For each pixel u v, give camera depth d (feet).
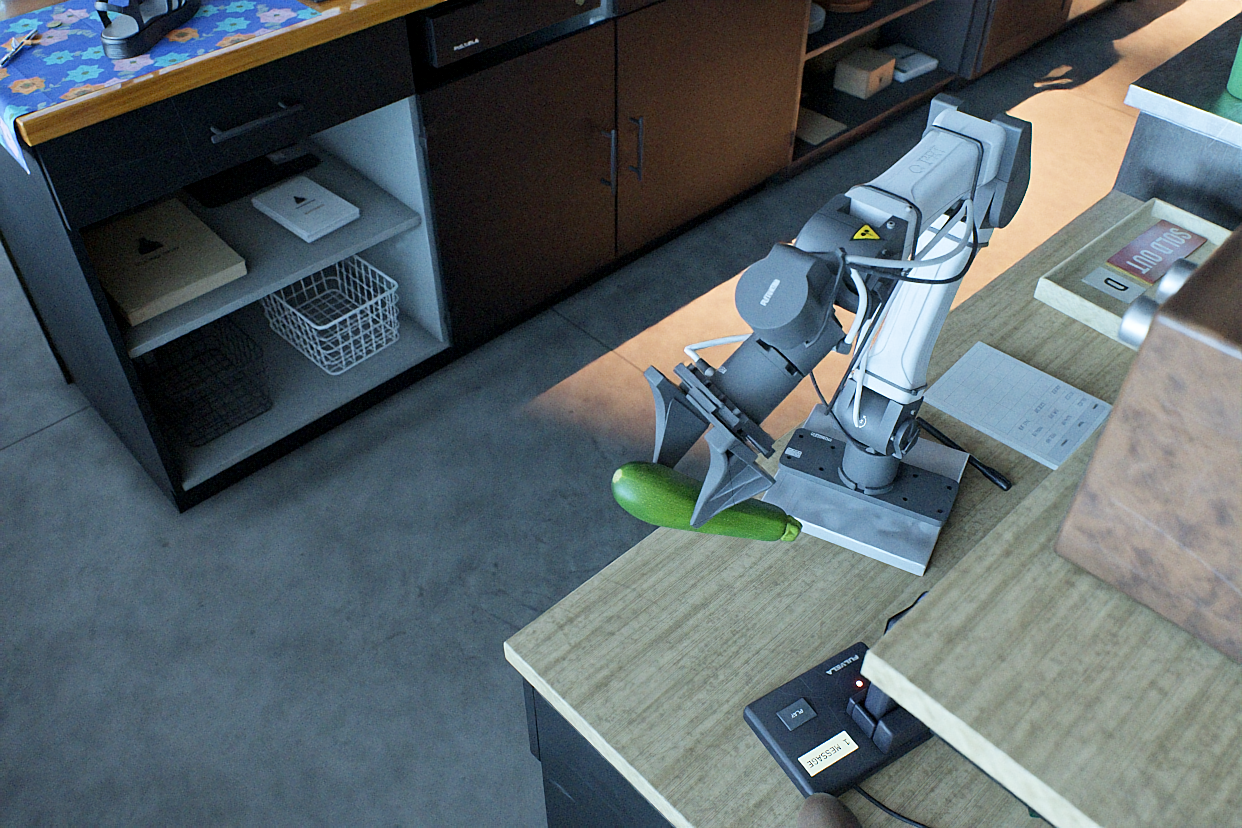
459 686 6.231
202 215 7.247
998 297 4.941
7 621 6.580
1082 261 5.076
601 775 3.454
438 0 6.194
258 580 6.814
